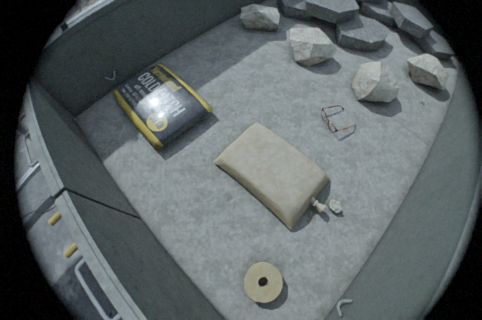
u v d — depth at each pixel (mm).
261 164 798
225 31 1315
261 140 847
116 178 877
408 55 1247
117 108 1044
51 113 706
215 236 777
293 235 778
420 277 418
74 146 711
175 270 662
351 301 592
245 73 1141
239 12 1399
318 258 742
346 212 814
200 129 983
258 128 884
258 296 650
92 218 450
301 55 1125
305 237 775
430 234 504
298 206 746
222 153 856
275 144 839
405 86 1117
